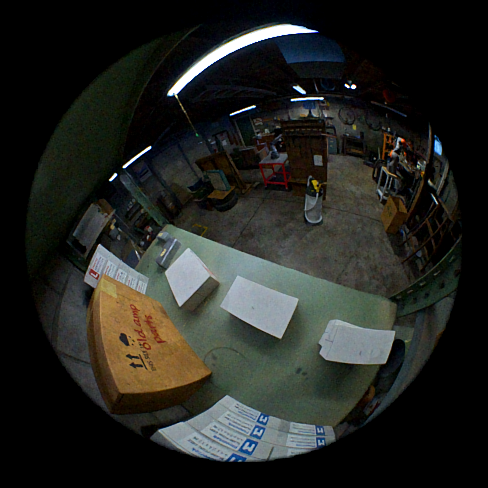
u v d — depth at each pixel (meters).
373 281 1.045
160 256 0.388
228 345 0.194
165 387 0.064
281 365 0.143
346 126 2.336
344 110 1.839
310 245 1.752
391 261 1.004
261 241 2.114
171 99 0.802
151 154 2.699
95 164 0.128
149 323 0.179
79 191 0.127
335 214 1.889
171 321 0.255
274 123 3.891
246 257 0.307
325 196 2.104
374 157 2.237
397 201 1.002
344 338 0.086
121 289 0.187
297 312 0.196
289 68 0.607
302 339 0.162
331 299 0.184
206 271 0.264
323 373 0.104
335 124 2.563
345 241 1.550
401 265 0.862
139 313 0.179
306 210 1.840
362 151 2.611
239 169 4.536
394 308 0.100
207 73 0.527
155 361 0.100
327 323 0.161
